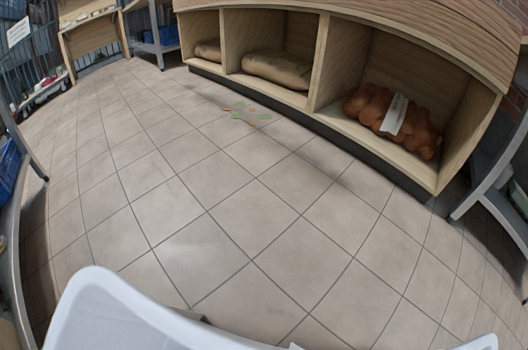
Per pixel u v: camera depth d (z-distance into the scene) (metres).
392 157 0.604
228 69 1.045
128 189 0.613
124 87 1.303
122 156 0.730
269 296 0.412
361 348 0.301
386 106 0.638
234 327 0.356
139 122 0.911
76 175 0.645
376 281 0.421
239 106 1.004
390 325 0.328
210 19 1.260
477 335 0.180
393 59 0.758
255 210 0.581
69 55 1.563
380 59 0.813
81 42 1.618
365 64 0.895
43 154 0.745
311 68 0.868
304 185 0.650
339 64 0.698
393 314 0.348
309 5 0.483
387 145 0.650
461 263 0.400
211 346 0.114
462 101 0.542
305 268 0.461
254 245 0.505
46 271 0.341
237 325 0.360
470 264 0.386
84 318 0.122
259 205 0.593
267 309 0.389
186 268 0.450
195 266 0.456
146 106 1.033
